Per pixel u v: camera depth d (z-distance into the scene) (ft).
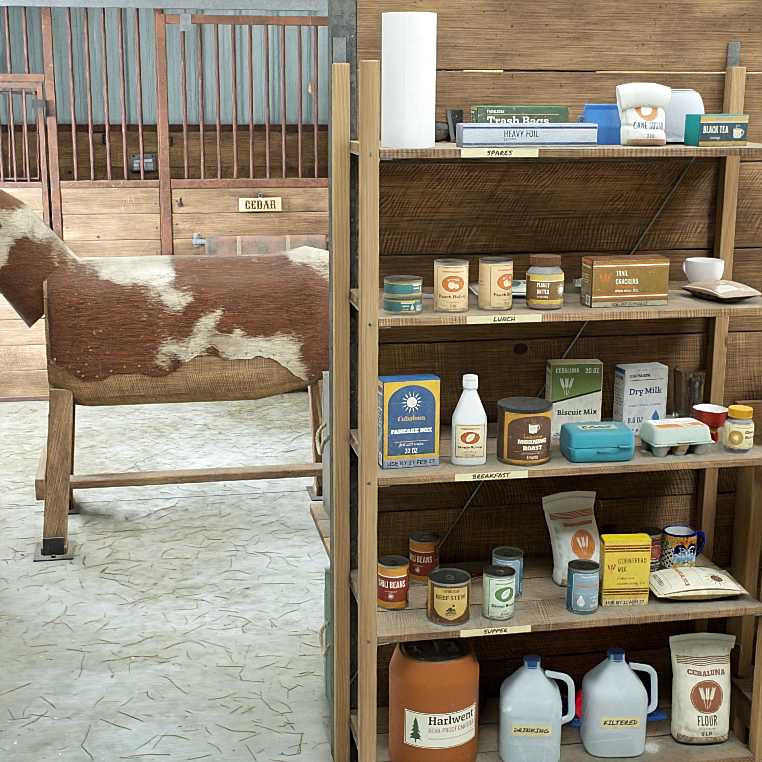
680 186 10.543
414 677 9.750
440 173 10.136
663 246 10.635
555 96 10.176
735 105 10.324
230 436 21.513
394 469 9.355
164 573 15.469
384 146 8.891
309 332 16.391
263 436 21.524
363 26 9.763
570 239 10.467
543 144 8.978
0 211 15.777
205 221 23.420
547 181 10.318
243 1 22.633
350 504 10.626
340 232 9.949
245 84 33.602
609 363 10.782
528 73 10.092
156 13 22.688
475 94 10.049
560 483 10.949
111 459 20.158
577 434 9.474
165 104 22.787
